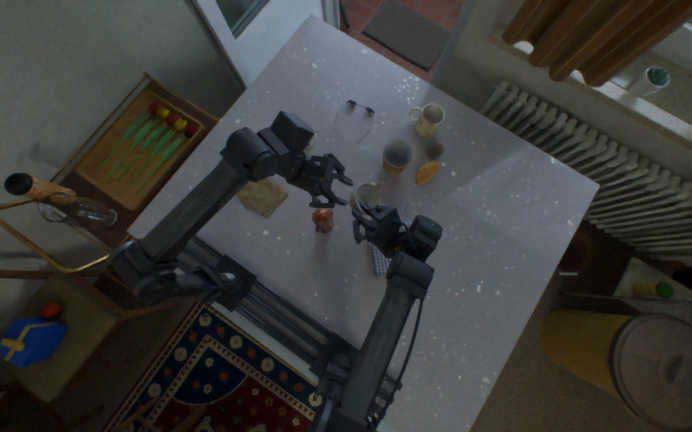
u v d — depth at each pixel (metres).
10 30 0.761
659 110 0.965
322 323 0.823
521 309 0.836
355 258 0.859
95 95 1.024
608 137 1.173
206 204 0.403
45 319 1.081
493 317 0.831
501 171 0.917
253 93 0.961
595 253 1.532
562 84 1.091
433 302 0.837
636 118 0.981
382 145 0.930
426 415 0.780
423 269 0.432
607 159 1.115
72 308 1.105
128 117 1.043
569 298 1.596
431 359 0.808
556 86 1.111
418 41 1.895
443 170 0.916
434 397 0.789
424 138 0.936
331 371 0.643
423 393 0.791
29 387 1.050
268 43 1.261
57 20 0.829
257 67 1.286
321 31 1.010
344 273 0.850
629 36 0.752
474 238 0.875
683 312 1.282
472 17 1.065
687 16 0.645
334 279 0.847
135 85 1.128
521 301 0.841
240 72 1.186
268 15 1.146
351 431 0.360
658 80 0.909
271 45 1.285
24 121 0.892
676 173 1.139
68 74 0.922
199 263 0.831
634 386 1.031
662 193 1.103
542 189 0.907
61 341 1.082
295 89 0.965
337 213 0.885
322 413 0.376
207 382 1.487
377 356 0.395
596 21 0.742
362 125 0.943
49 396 1.049
